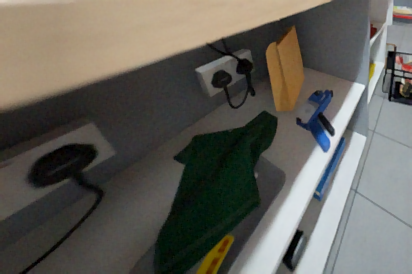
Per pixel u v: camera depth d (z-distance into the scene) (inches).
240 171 15.40
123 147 17.15
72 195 15.23
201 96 22.55
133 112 17.38
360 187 28.47
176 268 11.03
